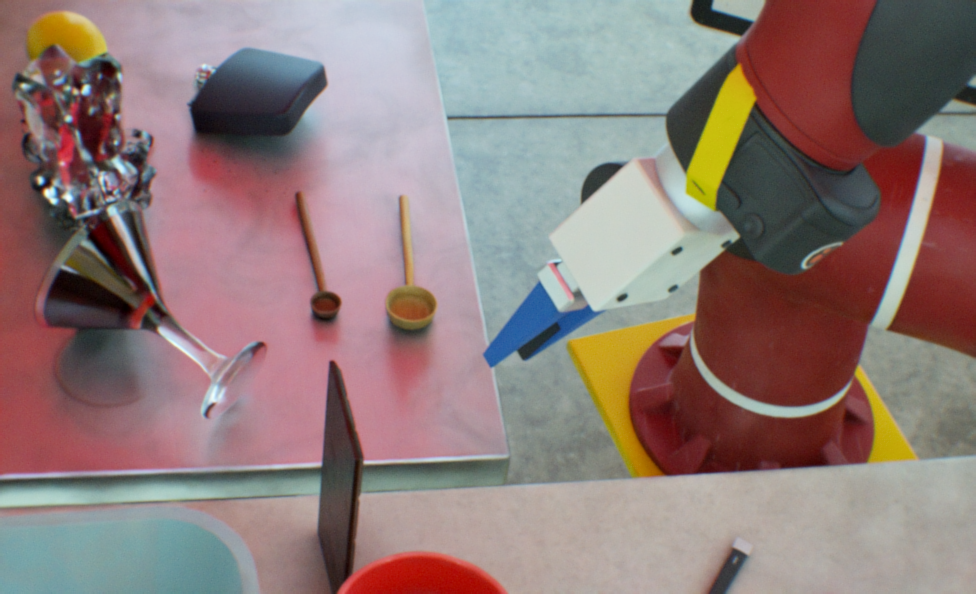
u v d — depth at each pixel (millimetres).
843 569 1167
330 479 1065
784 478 1216
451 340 1271
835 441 1459
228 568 978
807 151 815
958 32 766
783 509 1197
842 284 1157
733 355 1352
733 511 1192
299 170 1374
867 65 779
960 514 1209
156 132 1387
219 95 1381
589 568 1148
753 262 1213
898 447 1478
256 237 1320
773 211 828
